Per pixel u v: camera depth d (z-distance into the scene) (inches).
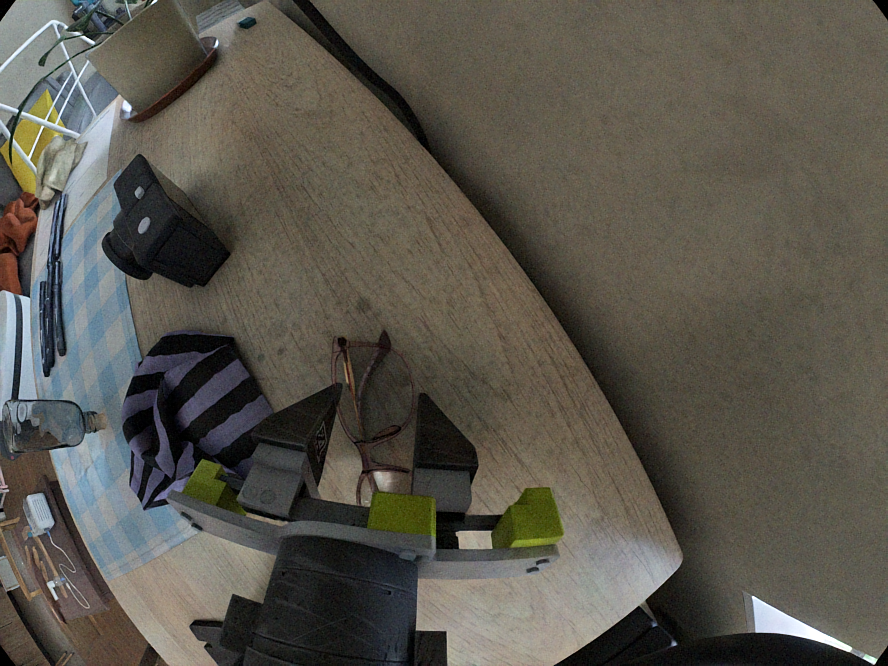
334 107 8.10
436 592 5.99
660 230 3.89
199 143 7.70
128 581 4.78
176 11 4.85
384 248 7.33
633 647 5.13
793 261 1.99
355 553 2.87
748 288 2.83
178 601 5.03
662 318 4.88
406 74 7.17
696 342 4.29
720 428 4.40
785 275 2.17
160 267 5.05
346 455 6.49
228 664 4.41
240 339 6.74
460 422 6.77
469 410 6.83
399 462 6.54
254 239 7.19
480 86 5.24
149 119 7.95
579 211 5.41
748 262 2.67
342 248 7.27
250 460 6.17
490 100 5.34
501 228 8.78
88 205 7.02
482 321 7.17
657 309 4.89
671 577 9.69
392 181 7.67
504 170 6.74
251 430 6.27
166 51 5.93
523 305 7.30
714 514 5.32
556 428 6.86
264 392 6.58
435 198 7.64
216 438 5.96
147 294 6.72
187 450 5.37
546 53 3.38
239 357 6.67
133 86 6.05
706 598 6.77
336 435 6.55
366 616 2.26
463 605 5.94
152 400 5.93
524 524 3.66
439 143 8.61
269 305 6.93
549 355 7.14
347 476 6.40
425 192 7.66
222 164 7.57
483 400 6.88
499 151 6.39
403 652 2.14
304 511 3.60
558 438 6.83
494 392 6.92
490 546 6.29
